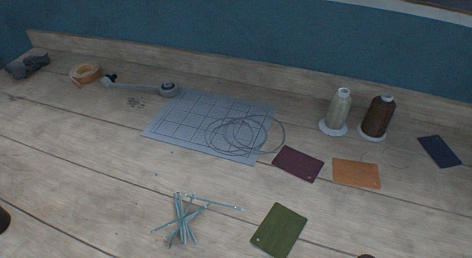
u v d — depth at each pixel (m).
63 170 0.626
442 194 0.549
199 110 0.756
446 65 0.607
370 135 0.658
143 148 0.667
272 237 0.500
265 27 0.715
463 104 0.636
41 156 0.658
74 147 0.676
